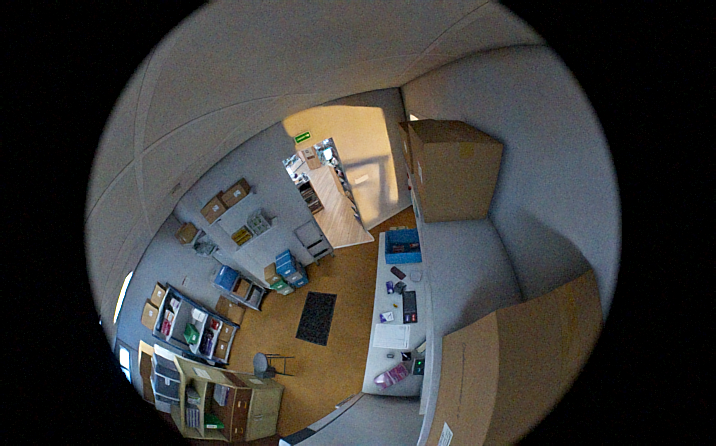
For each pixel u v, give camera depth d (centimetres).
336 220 382.8
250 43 7.0
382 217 324.5
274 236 239.8
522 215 25.8
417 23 8.8
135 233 22.9
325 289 258.4
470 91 31.8
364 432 25.7
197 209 147.4
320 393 132.4
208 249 174.0
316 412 108.3
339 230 354.2
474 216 46.4
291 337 206.2
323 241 277.4
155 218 54.9
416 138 44.2
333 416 38.6
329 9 5.2
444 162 36.3
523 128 16.4
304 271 288.7
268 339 208.3
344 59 28.4
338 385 139.4
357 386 134.4
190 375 40.6
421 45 19.6
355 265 276.6
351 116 184.4
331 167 398.1
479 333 11.6
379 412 46.4
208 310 199.7
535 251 20.4
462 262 39.3
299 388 139.9
